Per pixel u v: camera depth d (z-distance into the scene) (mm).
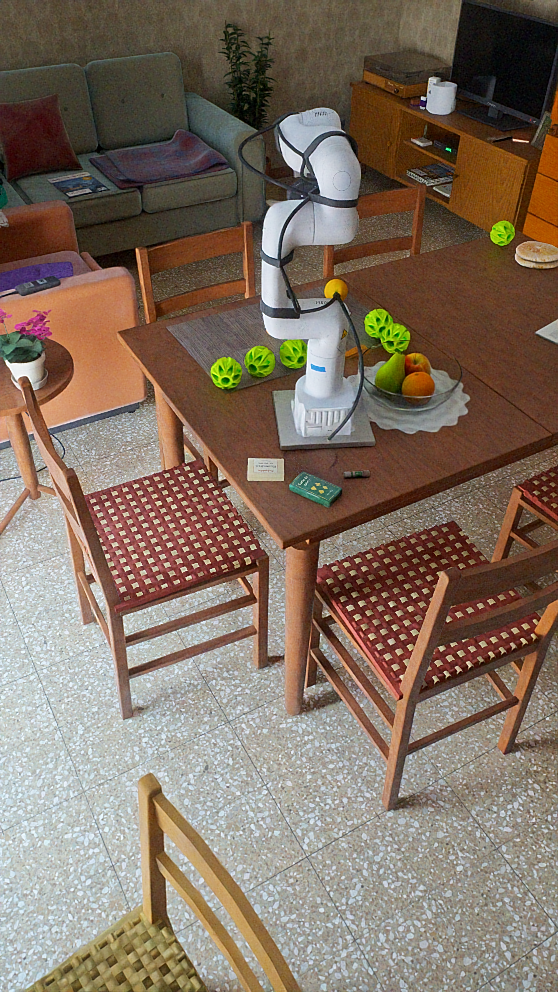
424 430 1698
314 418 1617
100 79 3787
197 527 1902
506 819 1830
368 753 1953
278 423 1685
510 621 1463
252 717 2025
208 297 2388
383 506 1533
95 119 3901
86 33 3879
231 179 3810
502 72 3878
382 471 1593
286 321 1500
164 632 1857
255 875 1727
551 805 1857
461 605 1727
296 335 1524
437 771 1919
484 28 3887
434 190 4372
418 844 1784
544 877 1732
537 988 1570
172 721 2013
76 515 1517
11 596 2321
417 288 2197
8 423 2346
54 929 1640
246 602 1920
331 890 1706
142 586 1756
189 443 2392
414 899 1694
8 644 2189
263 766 1923
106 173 3707
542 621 1640
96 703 2050
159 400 2091
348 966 1595
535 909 1682
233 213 3975
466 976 1584
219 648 2188
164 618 2266
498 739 1987
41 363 2127
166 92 3969
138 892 1697
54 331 2529
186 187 3717
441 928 1651
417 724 2016
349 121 4930
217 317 2054
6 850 1761
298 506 1511
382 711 1695
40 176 3701
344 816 1831
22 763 1920
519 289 2200
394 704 2060
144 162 3819
